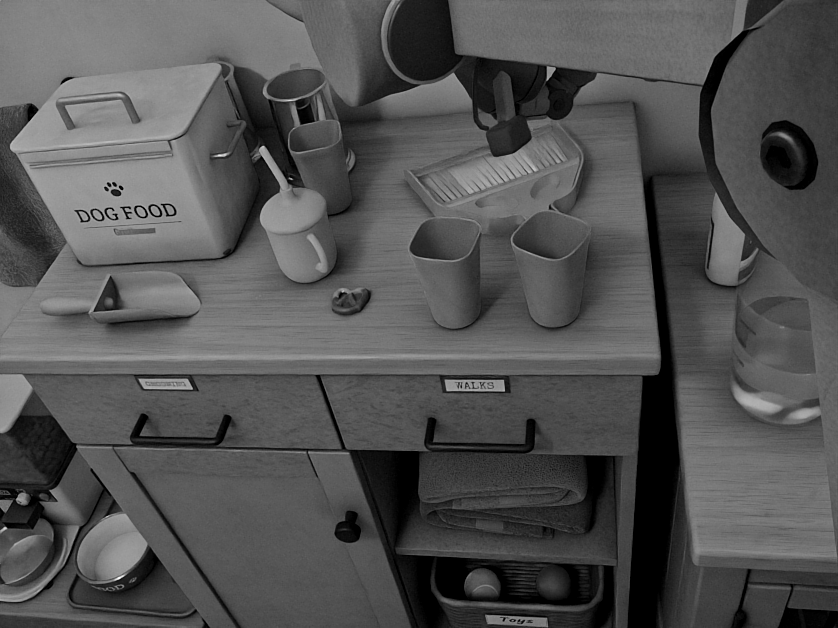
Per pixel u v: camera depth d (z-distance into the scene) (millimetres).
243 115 1062
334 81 438
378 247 915
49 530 1596
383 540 1092
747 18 147
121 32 1099
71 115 900
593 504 1137
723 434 800
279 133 996
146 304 903
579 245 706
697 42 241
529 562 1442
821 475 751
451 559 1416
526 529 1104
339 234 945
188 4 1055
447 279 740
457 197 956
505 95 507
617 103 1055
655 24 255
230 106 956
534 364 762
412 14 381
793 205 124
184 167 857
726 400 830
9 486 1547
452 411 858
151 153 847
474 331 792
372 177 1022
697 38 240
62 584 1541
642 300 785
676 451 1076
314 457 960
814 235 123
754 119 124
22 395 1461
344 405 878
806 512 726
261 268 922
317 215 833
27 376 928
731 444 791
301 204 834
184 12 1064
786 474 757
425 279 752
